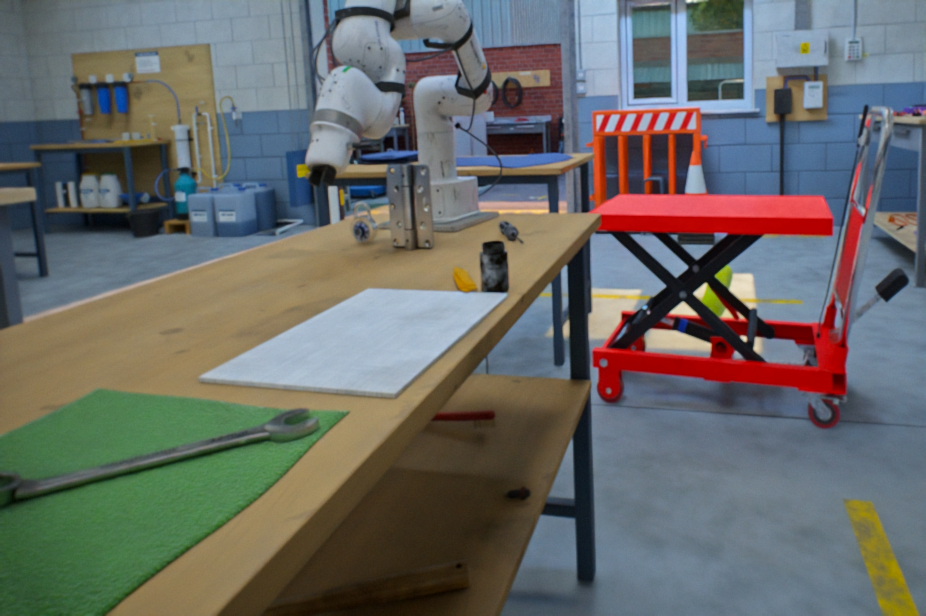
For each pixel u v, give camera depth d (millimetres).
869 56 5184
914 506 1675
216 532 362
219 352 647
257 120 6559
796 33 5168
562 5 5598
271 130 6538
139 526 369
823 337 2347
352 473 419
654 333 3031
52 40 7016
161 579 327
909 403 2238
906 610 1337
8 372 617
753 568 1477
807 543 1552
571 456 1986
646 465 1919
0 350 680
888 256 4315
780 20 5304
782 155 5373
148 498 397
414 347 625
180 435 476
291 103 6445
